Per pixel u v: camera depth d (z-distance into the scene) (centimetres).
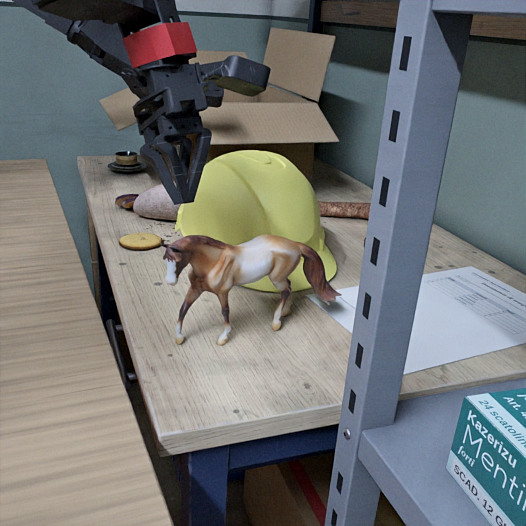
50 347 60.5
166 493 140.8
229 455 60.1
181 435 55.0
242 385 61.9
